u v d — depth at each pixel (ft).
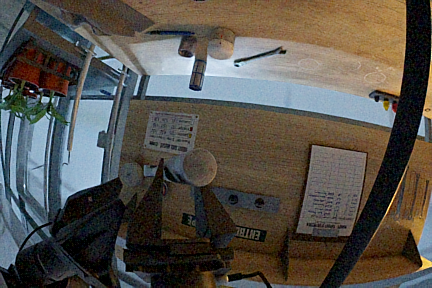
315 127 1.756
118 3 0.908
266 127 1.869
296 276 1.284
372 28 0.729
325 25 0.896
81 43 3.554
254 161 1.860
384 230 1.415
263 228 1.764
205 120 2.018
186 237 1.910
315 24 0.921
